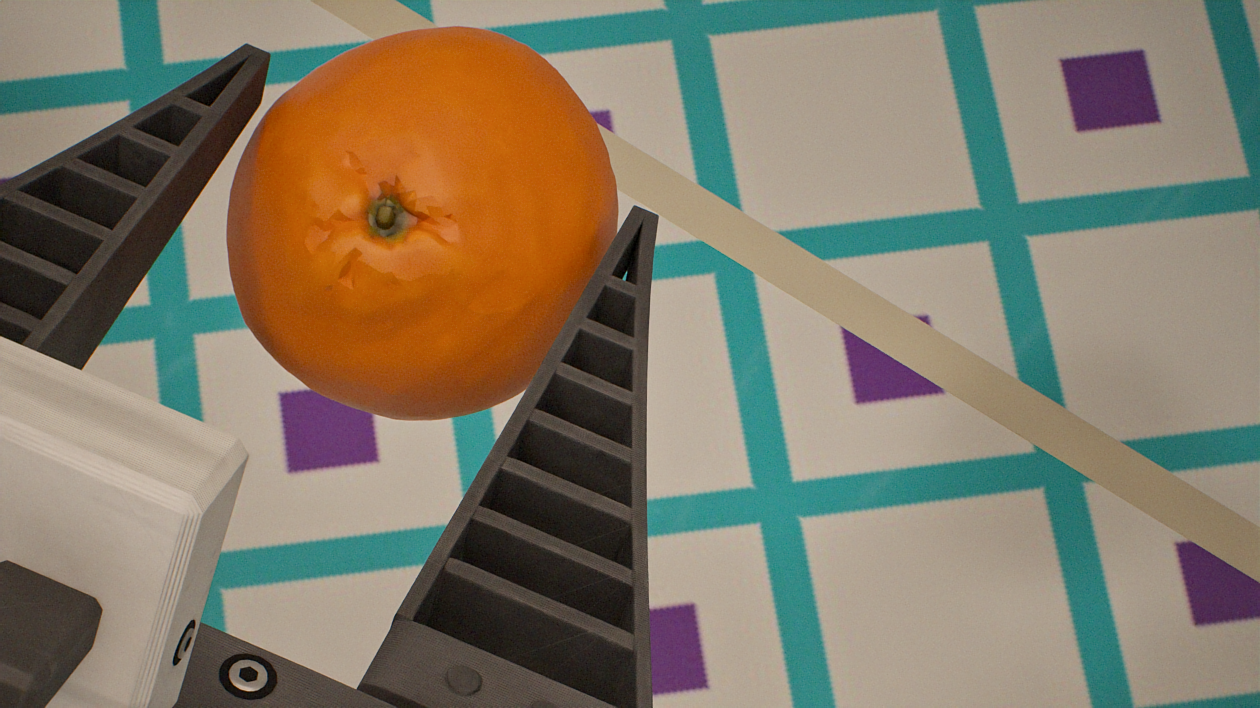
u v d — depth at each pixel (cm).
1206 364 86.2
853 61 89.8
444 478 84.3
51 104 88.5
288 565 83.2
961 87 89.5
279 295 49.5
